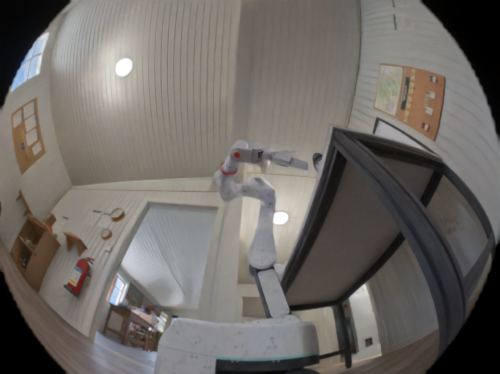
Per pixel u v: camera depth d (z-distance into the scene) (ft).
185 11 4.471
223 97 7.187
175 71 6.109
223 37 5.582
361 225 2.408
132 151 7.780
